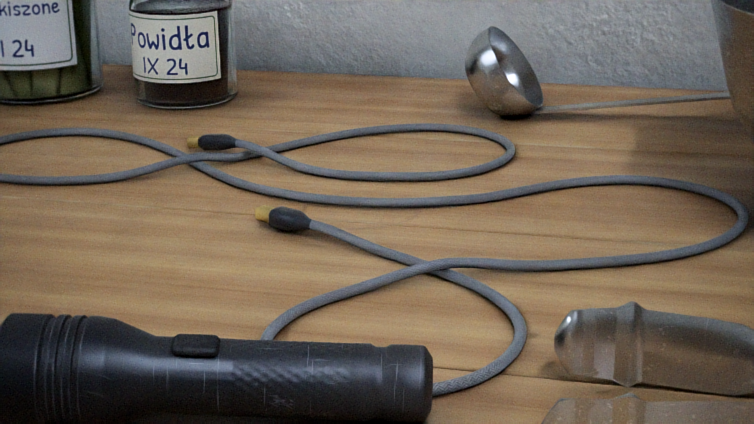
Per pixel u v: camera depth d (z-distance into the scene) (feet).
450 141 3.045
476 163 2.887
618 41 3.519
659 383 1.884
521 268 2.293
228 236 2.502
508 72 3.311
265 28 3.767
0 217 2.631
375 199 2.622
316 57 3.753
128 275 2.332
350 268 2.339
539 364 1.970
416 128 3.115
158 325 2.131
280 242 2.466
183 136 3.133
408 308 2.172
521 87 3.302
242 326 2.120
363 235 2.491
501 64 3.308
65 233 2.537
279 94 3.476
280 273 2.325
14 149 3.066
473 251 2.402
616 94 3.399
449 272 2.266
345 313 2.159
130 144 3.082
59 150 3.050
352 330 2.097
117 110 3.365
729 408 1.613
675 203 2.617
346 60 3.732
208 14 3.291
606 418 1.628
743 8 2.679
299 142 3.015
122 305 2.209
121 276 2.328
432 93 3.450
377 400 1.769
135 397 1.761
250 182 2.740
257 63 3.804
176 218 2.602
